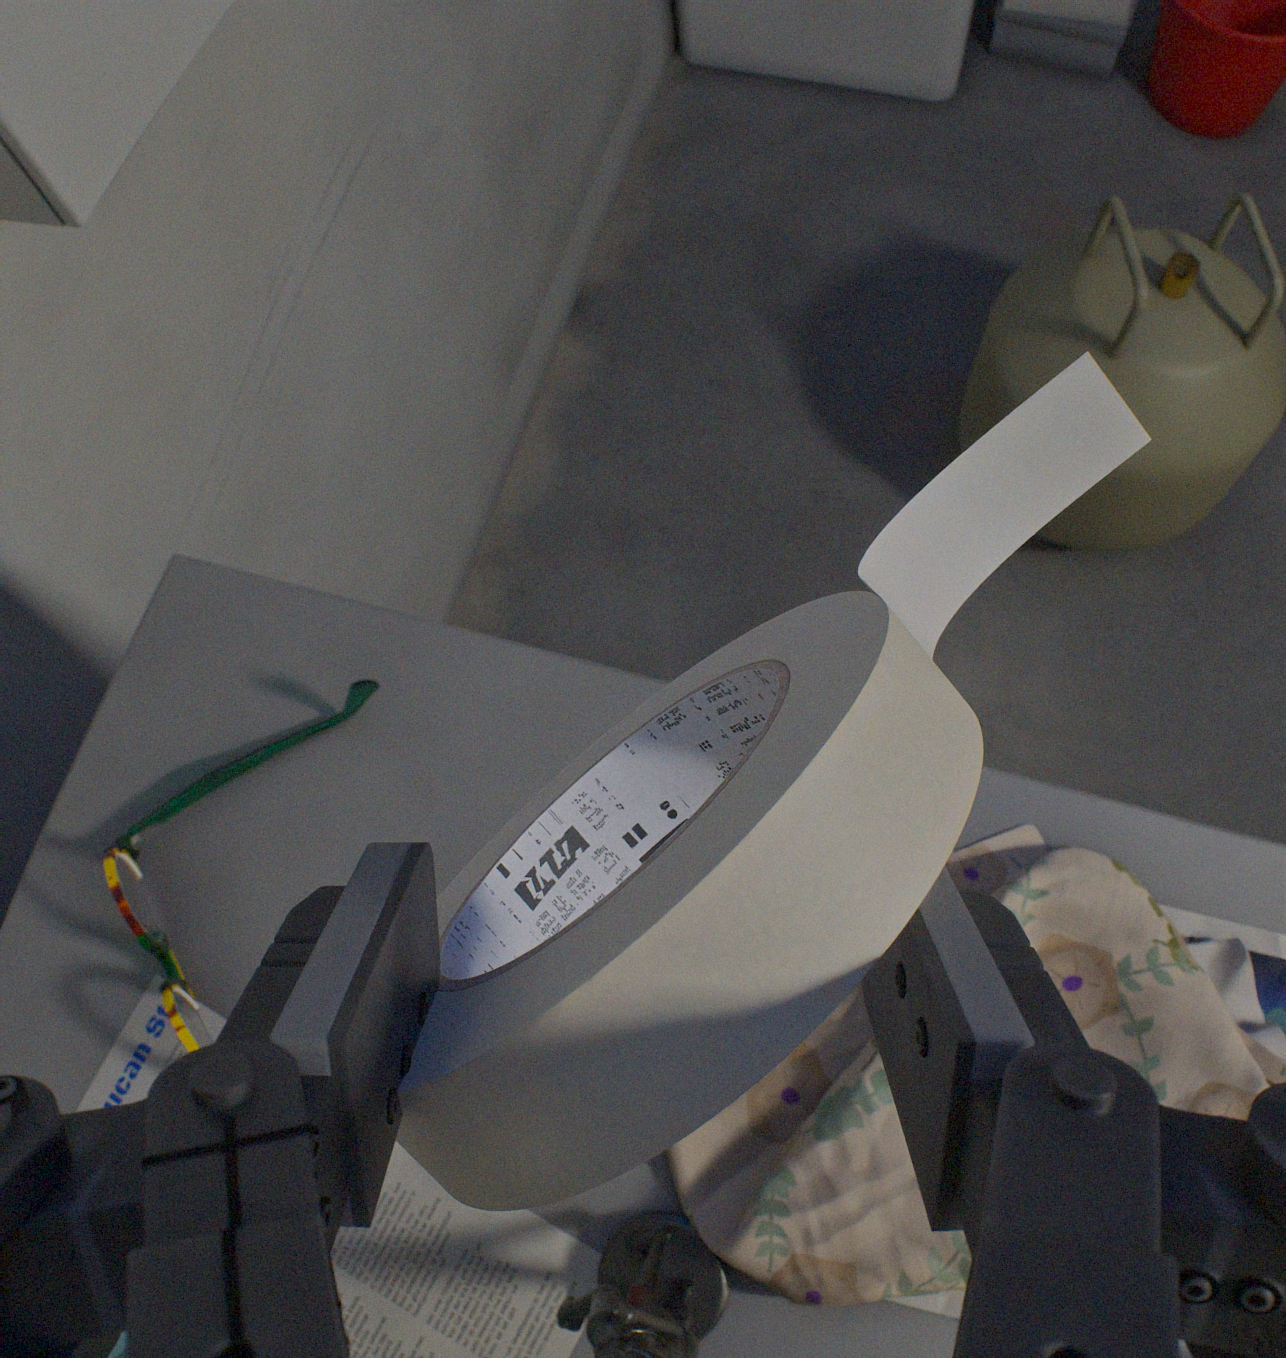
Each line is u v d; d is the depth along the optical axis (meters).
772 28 1.734
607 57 1.560
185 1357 0.055
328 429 1.072
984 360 1.273
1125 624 1.423
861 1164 0.397
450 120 1.152
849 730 0.108
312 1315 0.059
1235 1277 0.077
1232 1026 0.394
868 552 0.164
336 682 0.515
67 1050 0.464
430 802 0.489
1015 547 0.176
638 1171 0.427
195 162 0.783
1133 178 1.687
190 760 0.508
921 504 0.172
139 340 0.779
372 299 1.092
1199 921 0.439
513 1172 0.108
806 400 1.593
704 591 1.497
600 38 1.512
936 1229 0.098
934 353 1.601
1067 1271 0.061
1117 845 0.454
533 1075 0.101
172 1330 0.057
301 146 0.907
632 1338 0.292
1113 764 1.359
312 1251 0.063
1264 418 1.161
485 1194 0.113
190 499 0.888
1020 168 1.712
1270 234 1.627
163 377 0.817
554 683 0.504
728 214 1.731
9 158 0.485
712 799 0.116
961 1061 0.091
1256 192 1.659
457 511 1.444
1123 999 0.411
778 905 0.100
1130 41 1.801
